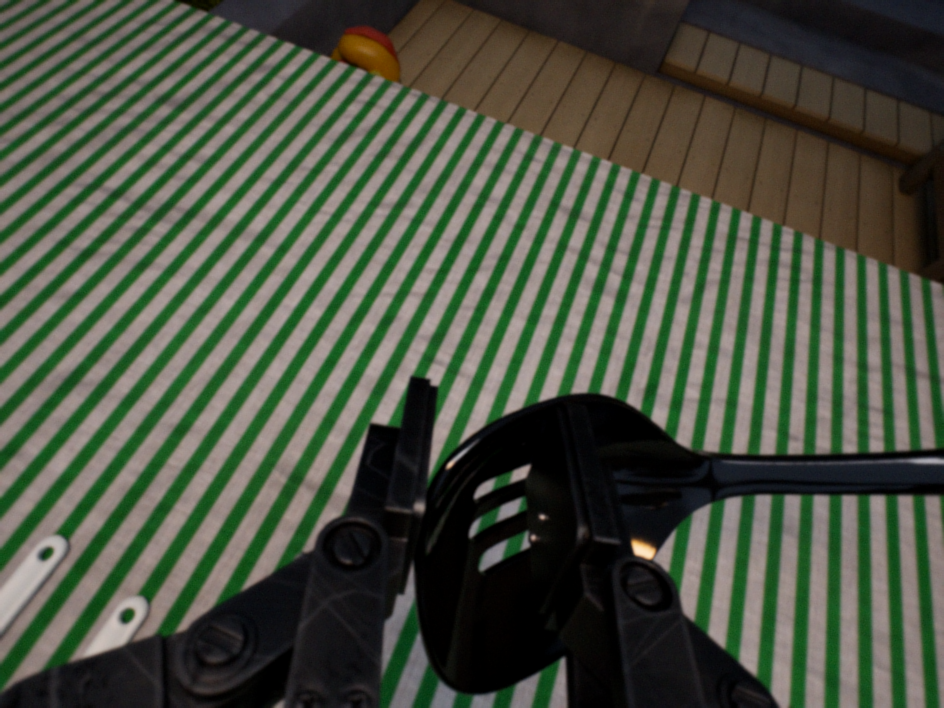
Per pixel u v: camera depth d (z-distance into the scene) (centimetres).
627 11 204.1
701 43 222.5
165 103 51.9
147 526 33.4
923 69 232.7
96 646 29.5
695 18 229.2
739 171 196.2
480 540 13.9
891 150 209.2
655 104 209.9
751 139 206.6
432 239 47.7
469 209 50.1
